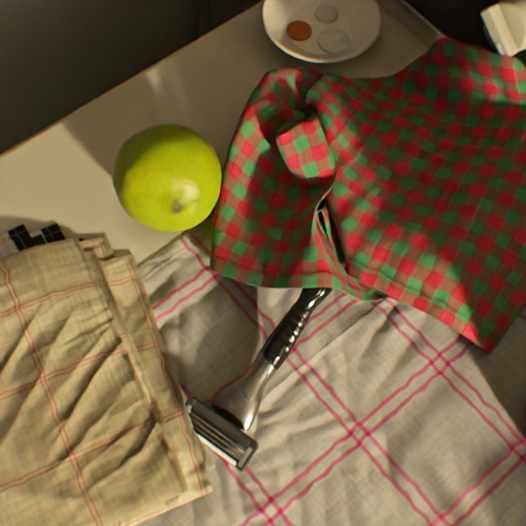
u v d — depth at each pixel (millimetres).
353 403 438
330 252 457
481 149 486
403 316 464
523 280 446
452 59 503
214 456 421
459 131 505
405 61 558
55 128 517
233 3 1089
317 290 427
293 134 453
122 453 402
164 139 436
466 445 429
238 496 412
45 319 435
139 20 804
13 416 409
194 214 445
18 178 497
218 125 524
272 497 412
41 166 502
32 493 391
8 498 390
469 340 459
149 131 447
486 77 493
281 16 556
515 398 443
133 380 424
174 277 469
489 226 448
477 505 415
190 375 441
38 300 441
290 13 562
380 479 420
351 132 496
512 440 432
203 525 404
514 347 458
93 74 822
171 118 525
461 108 513
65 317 437
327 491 415
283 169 480
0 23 673
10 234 475
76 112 524
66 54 766
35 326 433
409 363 451
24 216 485
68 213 487
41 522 385
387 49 562
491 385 446
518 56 507
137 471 398
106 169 504
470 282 434
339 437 429
